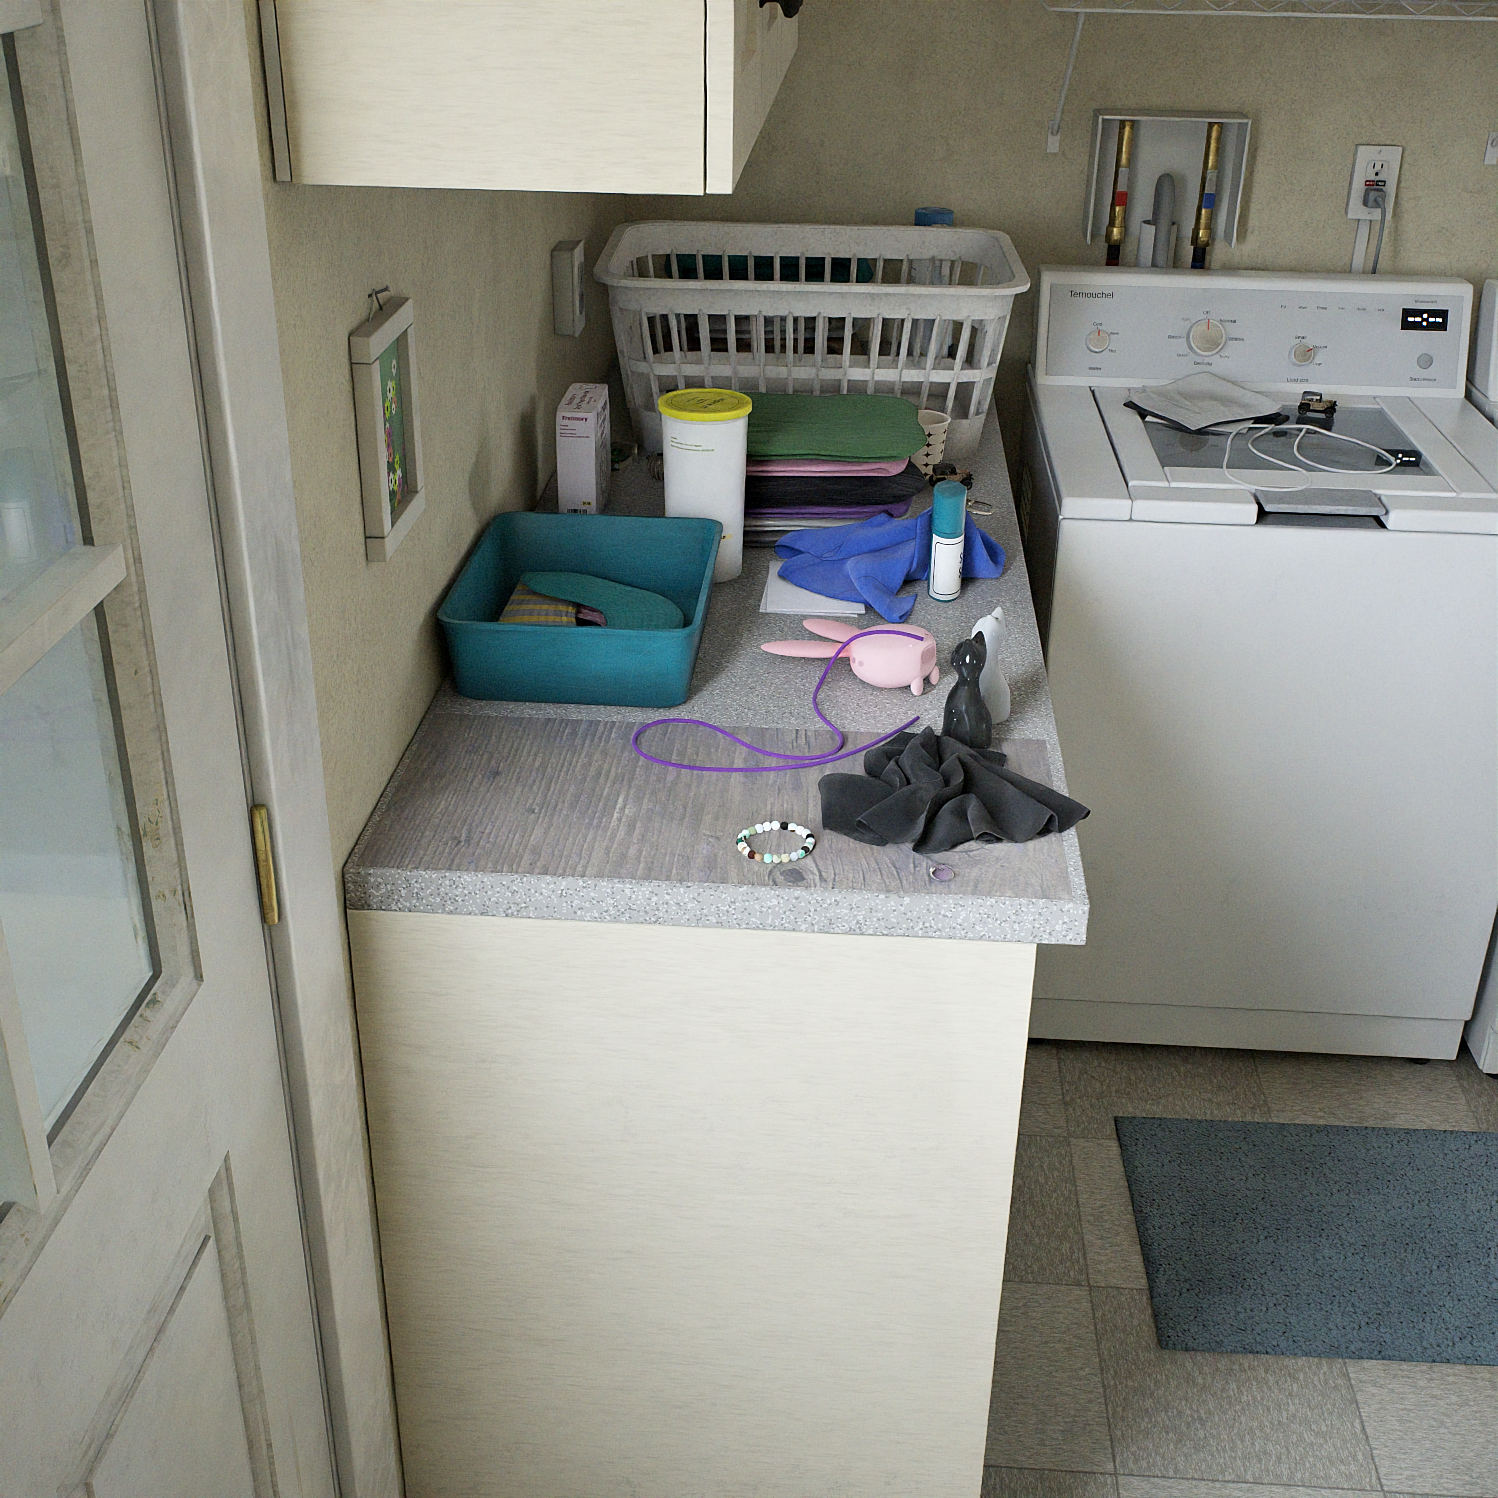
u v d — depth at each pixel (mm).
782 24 1776
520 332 2178
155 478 1071
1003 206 3003
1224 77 2890
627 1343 1718
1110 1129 2642
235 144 1129
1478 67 2858
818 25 2896
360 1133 1534
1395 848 2583
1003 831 1563
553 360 2417
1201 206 2926
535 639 1747
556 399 2455
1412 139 2913
